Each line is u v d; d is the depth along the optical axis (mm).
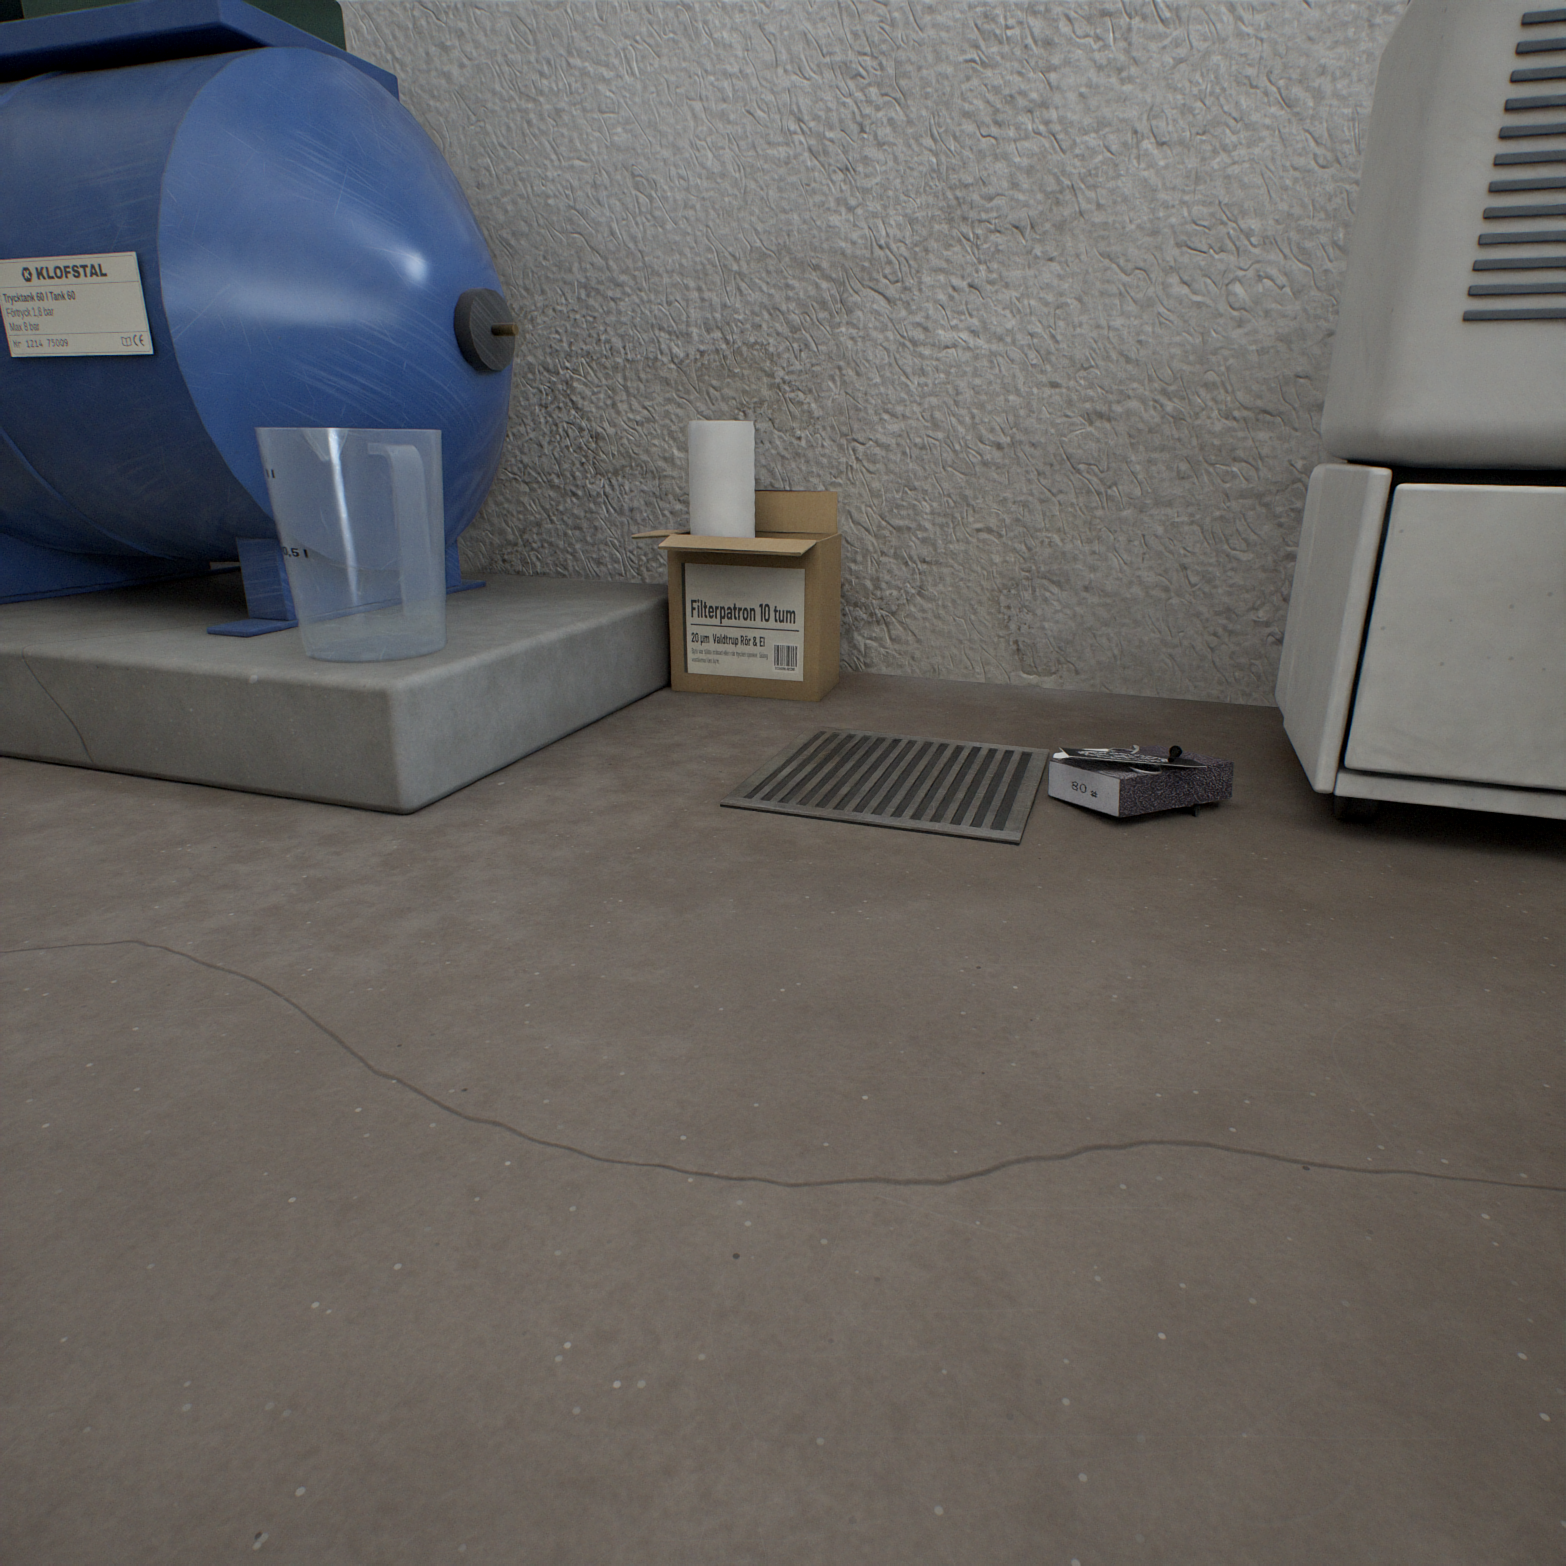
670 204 987
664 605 962
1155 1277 297
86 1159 340
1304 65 799
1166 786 649
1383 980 464
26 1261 298
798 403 1004
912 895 545
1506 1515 232
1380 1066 400
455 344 757
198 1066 391
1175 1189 332
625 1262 300
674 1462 242
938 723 877
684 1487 236
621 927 505
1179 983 459
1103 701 958
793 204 951
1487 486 543
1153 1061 401
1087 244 883
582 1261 301
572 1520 229
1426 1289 294
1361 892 555
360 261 698
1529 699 564
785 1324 280
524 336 1076
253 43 707
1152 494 926
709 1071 391
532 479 1123
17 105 700
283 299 674
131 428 694
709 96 947
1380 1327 281
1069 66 849
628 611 899
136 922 505
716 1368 267
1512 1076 394
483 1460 242
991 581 995
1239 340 868
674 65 948
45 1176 332
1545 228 503
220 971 460
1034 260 900
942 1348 273
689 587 942
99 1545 223
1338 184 814
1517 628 556
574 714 825
